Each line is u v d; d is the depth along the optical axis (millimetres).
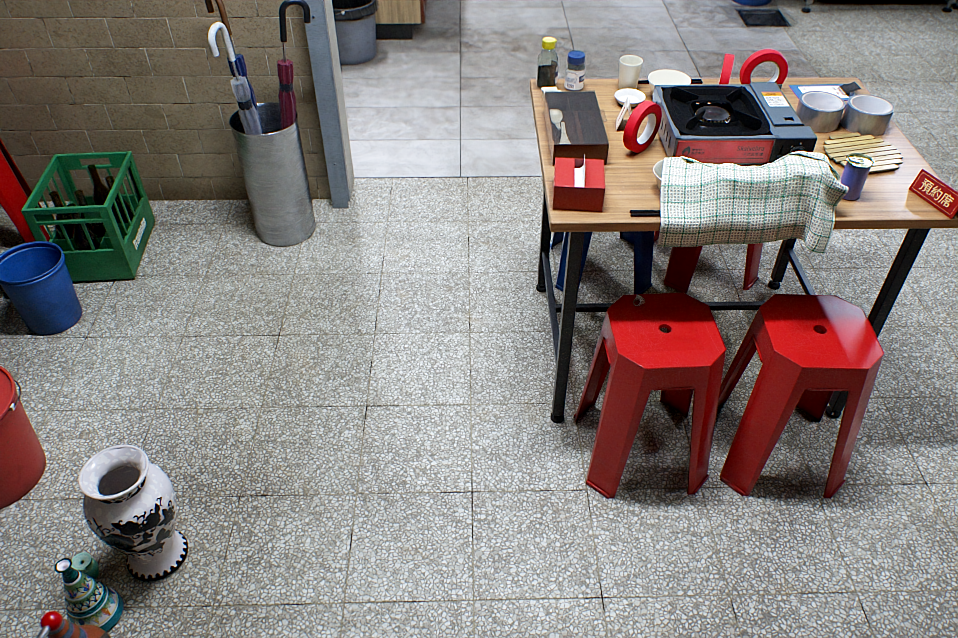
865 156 1768
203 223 2966
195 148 2923
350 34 3852
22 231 2743
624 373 1841
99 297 2651
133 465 1759
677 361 1806
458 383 2373
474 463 2155
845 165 1772
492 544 1972
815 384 1829
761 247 2654
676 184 1739
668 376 1811
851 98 2037
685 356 1818
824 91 2190
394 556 1944
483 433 2233
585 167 1778
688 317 1917
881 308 1990
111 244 2712
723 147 1848
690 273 2640
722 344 1848
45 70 2701
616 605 1854
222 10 2454
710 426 1976
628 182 1847
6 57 2667
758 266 2704
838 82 2236
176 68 2709
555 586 1889
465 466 2148
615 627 1815
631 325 1894
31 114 2812
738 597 1871
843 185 1704
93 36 2625
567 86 2178
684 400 2248
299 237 2860
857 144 1963
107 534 1706
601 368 2175
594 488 2090
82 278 2688
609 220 1734
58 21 2588
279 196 2716
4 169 2642
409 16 4107
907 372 2420
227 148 2926
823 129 2018
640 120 1867
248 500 2061
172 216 2998
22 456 2013
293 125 2608
